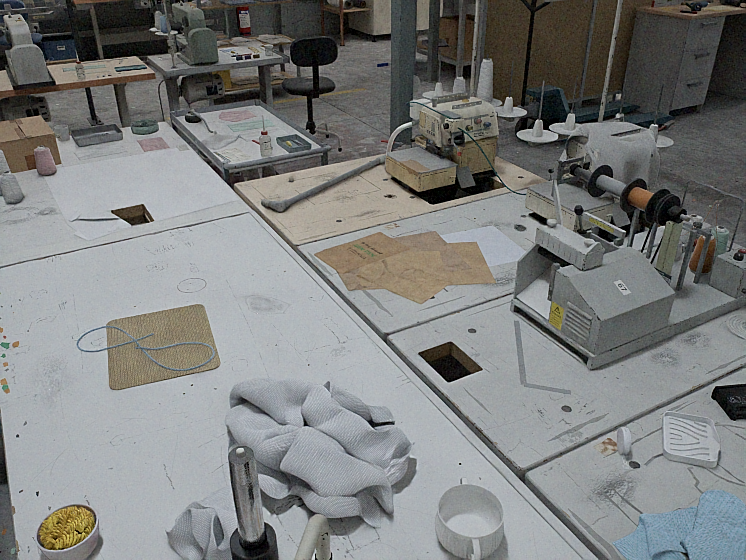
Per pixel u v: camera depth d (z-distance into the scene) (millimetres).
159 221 2269
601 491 1231
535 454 1313
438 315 1740
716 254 1936
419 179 2339
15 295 1861
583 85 5872
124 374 1550
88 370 1569
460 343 1633
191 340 1666
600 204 2085
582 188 2196
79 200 2422
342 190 2462
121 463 1314
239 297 1845
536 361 1569
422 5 8820
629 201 1712
